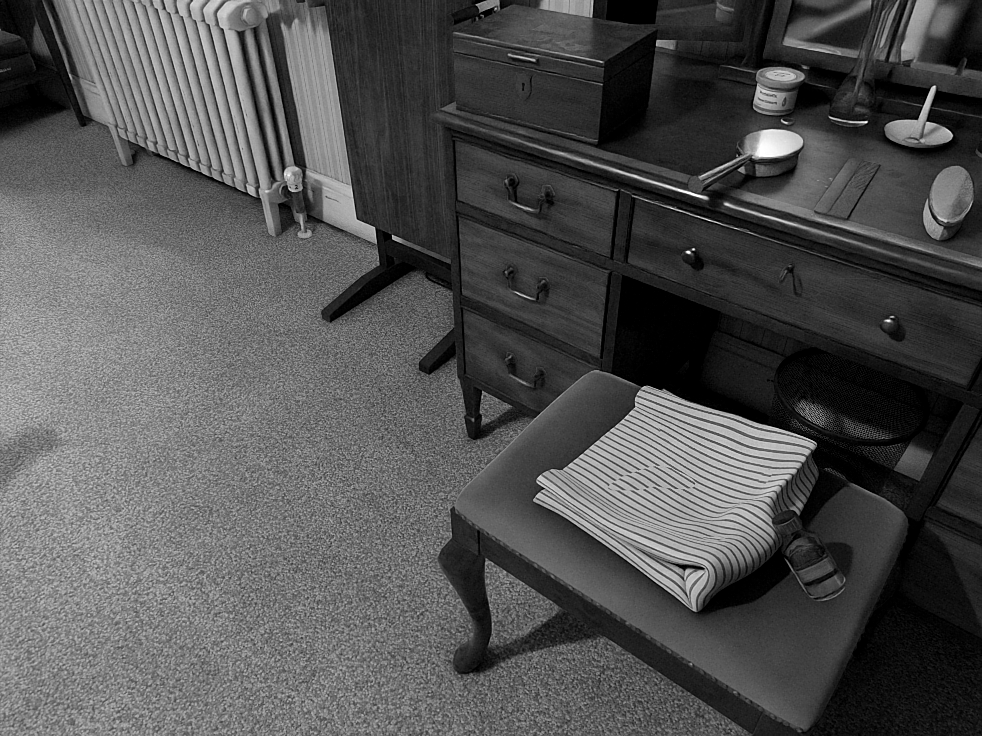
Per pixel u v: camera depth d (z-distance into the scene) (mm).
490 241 1339
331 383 1893
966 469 998
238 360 1970
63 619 1409
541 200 1194
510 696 1278
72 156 2927
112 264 2336
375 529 1547
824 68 1214
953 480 1017
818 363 1523
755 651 850
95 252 2391
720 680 859
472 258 1392
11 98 3280
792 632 863
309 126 2335
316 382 1897
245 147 2299
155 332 2069
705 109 1223
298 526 1557
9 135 3084
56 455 1726
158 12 2242
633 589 913
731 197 1002
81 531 1562
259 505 1601
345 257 2341
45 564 1503
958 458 993
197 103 2331
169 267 2317
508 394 1538
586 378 1215
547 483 988
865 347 997
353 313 2117
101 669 1333
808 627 868
